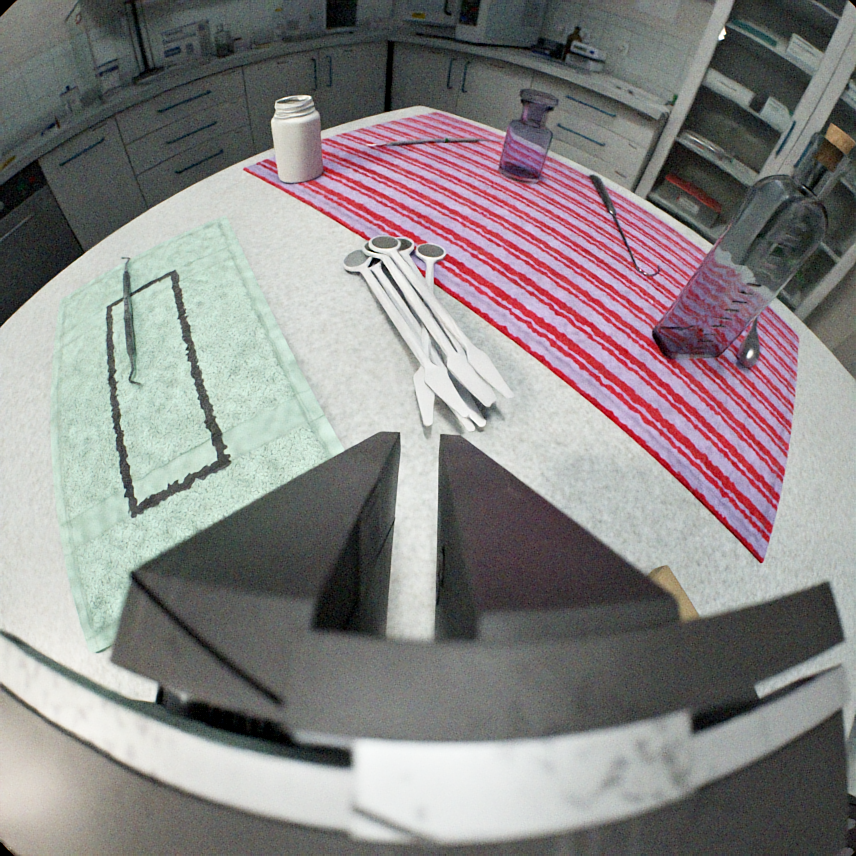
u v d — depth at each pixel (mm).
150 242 270
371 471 70
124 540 153
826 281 966
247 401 198
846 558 187
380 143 381
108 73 727
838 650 150
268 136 1324
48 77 560
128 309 216
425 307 225
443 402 215
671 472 207
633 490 201
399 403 212
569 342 245
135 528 157
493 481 67
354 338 231
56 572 139
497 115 1398
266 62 1013
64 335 209
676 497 201
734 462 215
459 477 69
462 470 74
